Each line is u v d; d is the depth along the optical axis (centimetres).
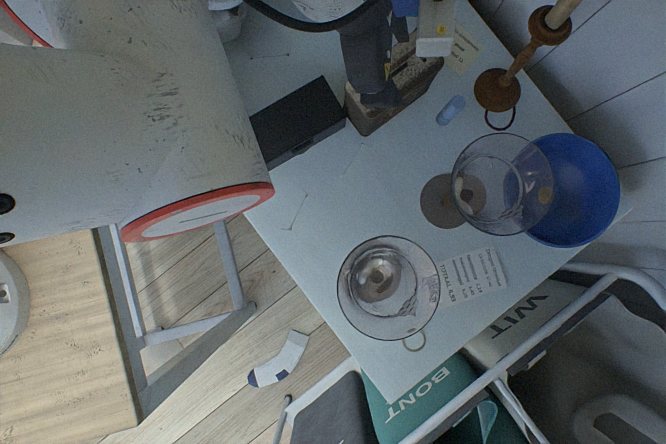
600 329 74.9
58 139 13.7
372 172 50.2
